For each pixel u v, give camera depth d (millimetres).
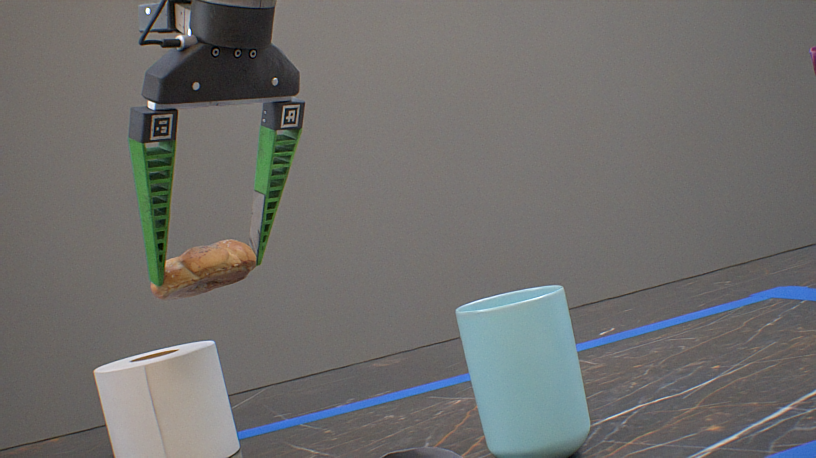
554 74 1355
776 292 1097
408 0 1317
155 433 855
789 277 1182
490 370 638
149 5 814
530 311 630
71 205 1229
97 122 1236
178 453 859
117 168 1241
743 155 1410
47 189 1223
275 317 1277
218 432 883
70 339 1226
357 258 1299
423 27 1320
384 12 1310
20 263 1215
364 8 1305
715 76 1403
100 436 1157
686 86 1394
